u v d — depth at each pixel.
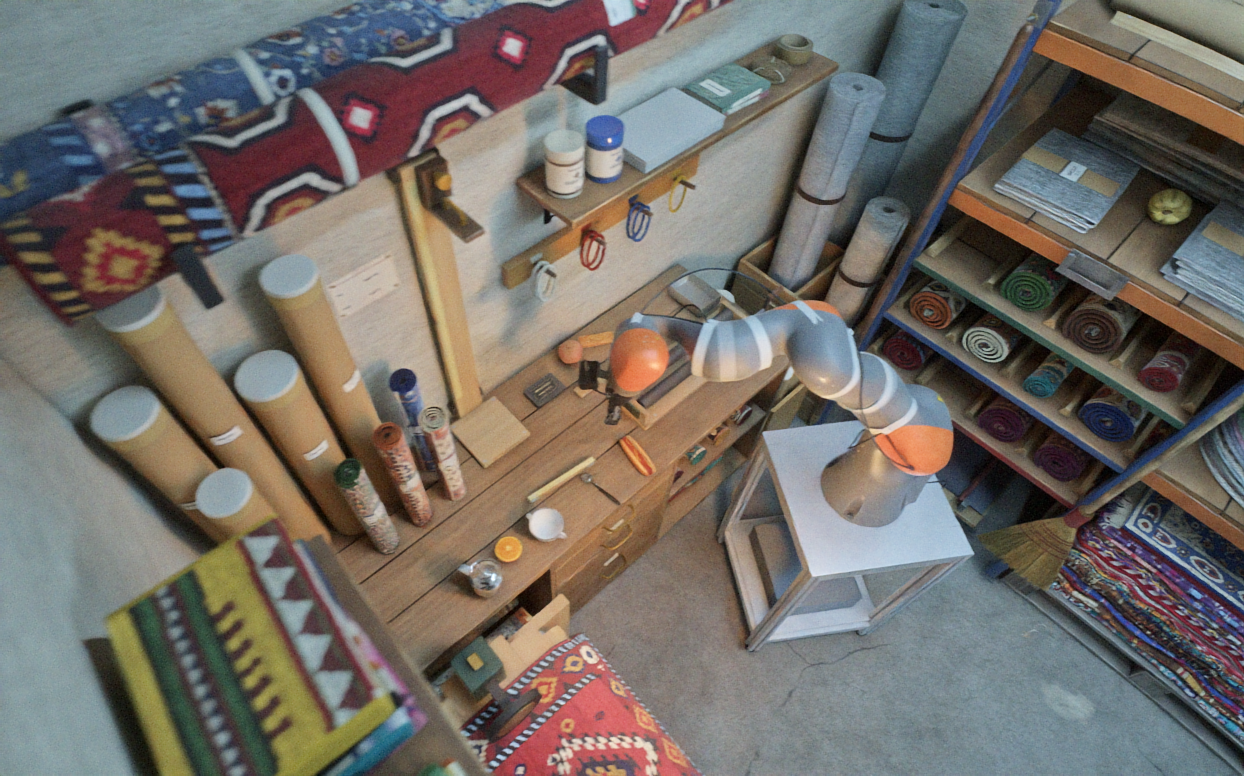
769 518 2.650
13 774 0.469
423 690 0.818
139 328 1.081
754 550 2.542
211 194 0.824
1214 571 2.008
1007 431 2.269
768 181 2.642
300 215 1.318
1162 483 1.892
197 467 1.364
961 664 2.445
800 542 1.878
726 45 1.901
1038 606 2.541
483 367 2.104
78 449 1.177
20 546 0.719
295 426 1.456
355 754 0.697
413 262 1.610
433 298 1.677
